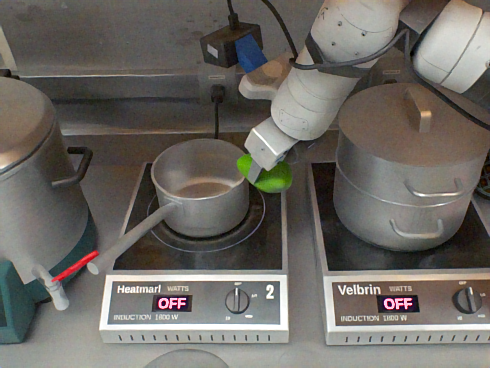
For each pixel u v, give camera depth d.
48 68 1.142
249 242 0.938
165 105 1.204
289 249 1.058
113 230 1.117
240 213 0.953
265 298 0.868
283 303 0.865
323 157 1.278
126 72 1.129
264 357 0.872
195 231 0.930
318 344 0.888
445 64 0.435
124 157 1.278
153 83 1.133
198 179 1.066
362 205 0.880
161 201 0.929
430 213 0.843
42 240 0.889
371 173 0.824
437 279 0.873
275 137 0.597
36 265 0.901
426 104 0.823
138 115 1.223
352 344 0.867
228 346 0.890
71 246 0.962
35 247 0.883
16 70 1.145
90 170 1.283
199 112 1.217
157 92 1.148
